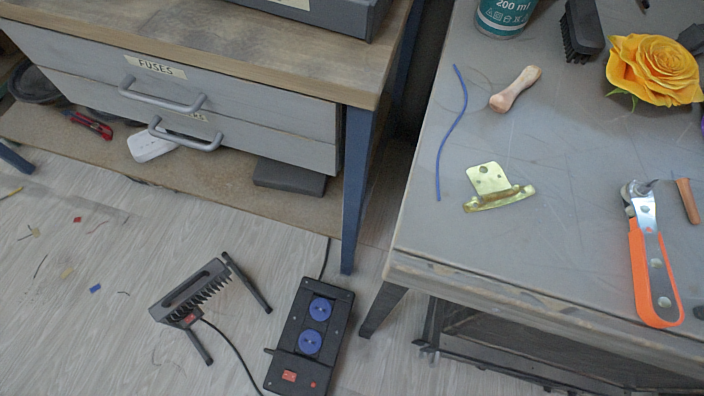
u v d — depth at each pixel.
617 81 0.340
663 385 0.687
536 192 0.325
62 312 1.032
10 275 1.078
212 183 1.006
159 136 0.554
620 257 0.297
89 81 0.545
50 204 1.188
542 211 0.316
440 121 0.360
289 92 0.424
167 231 1.151
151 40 0.413
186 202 1.199
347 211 0.685
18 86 1.034
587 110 0.370
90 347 0.991
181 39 0.409
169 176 1.014
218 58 0.404
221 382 0.956
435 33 0.959
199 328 1.018
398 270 0.296
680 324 0.274
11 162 1.164
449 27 0.430
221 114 0.516
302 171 0.982
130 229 1.152
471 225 0.309
